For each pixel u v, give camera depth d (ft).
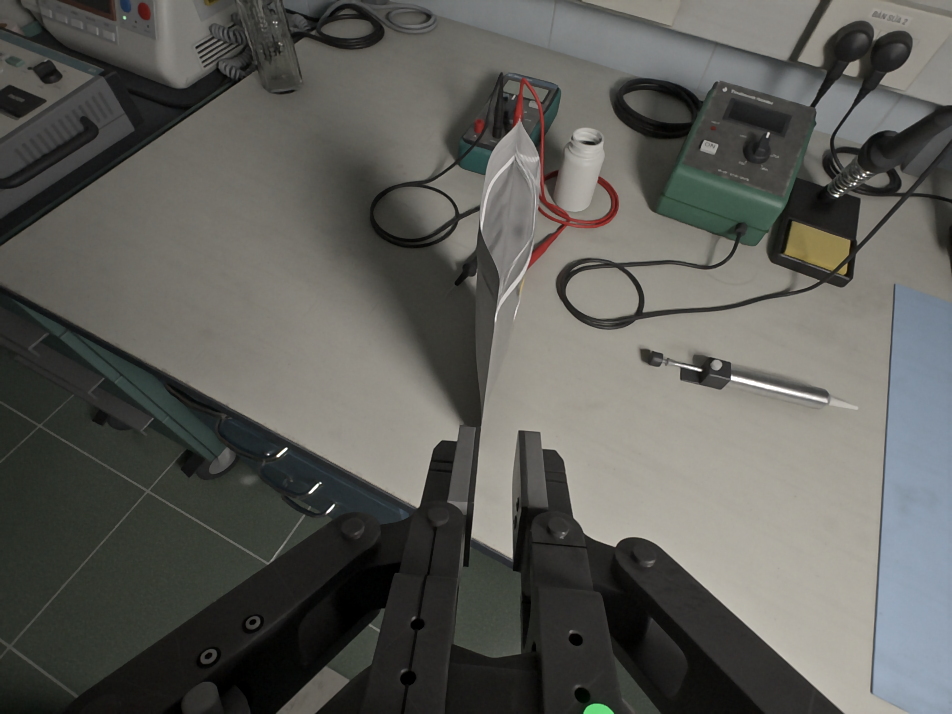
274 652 0.292
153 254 1.738
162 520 4.085
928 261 1.910
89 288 1.647
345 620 0.356
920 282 1.848
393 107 2.270
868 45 1.733
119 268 1.697
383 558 0.350
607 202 1.998
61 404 4.579
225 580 3.872
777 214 1.727
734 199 1.753
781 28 1.930
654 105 2.383
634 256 1.847
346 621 0.355
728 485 1.395
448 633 0.267
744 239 1.853
